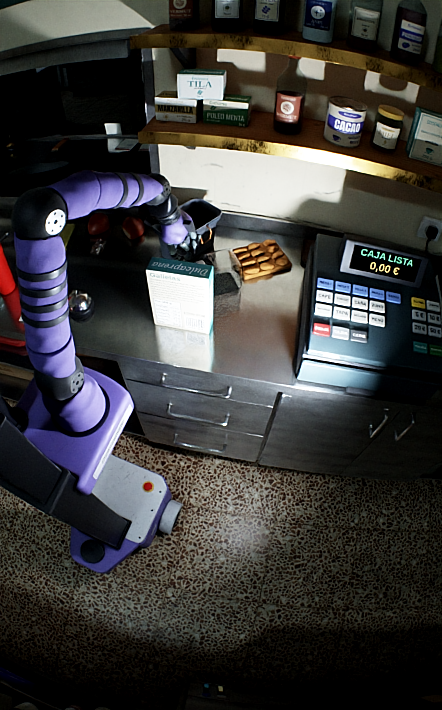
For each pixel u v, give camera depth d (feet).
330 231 4.345
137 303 3.908
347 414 3.818
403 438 4.057
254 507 5.507
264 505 5.525
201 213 4.274
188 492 5.638
